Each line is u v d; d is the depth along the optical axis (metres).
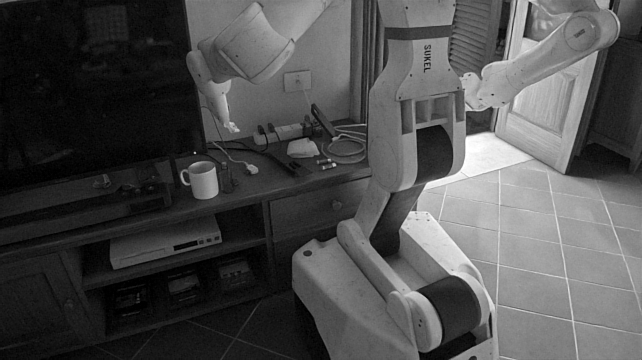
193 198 1.252
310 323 1.351
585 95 2.152
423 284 1.212
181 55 1.210
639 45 2.136
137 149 1.287
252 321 1.521
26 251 1.044
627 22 2.393
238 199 1.249
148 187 1.199
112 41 1.112
